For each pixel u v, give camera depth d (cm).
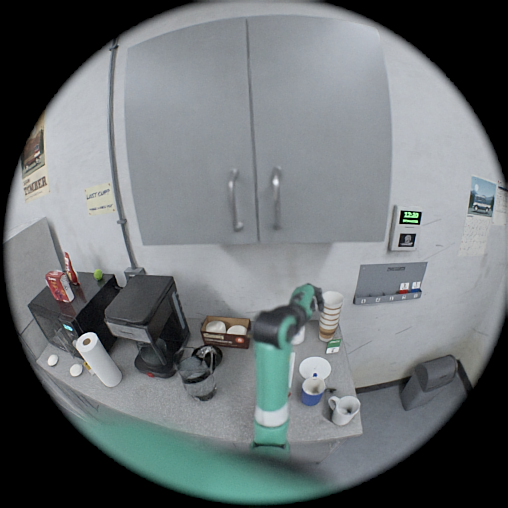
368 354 122.6
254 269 100.6
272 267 99.6
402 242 85.1
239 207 53.6
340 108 41.6
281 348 40.9
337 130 44.0
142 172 50.9
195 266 102.2
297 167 48.6
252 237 56.7
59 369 67.5
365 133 43.5
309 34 33.3
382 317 108.8
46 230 91.7
